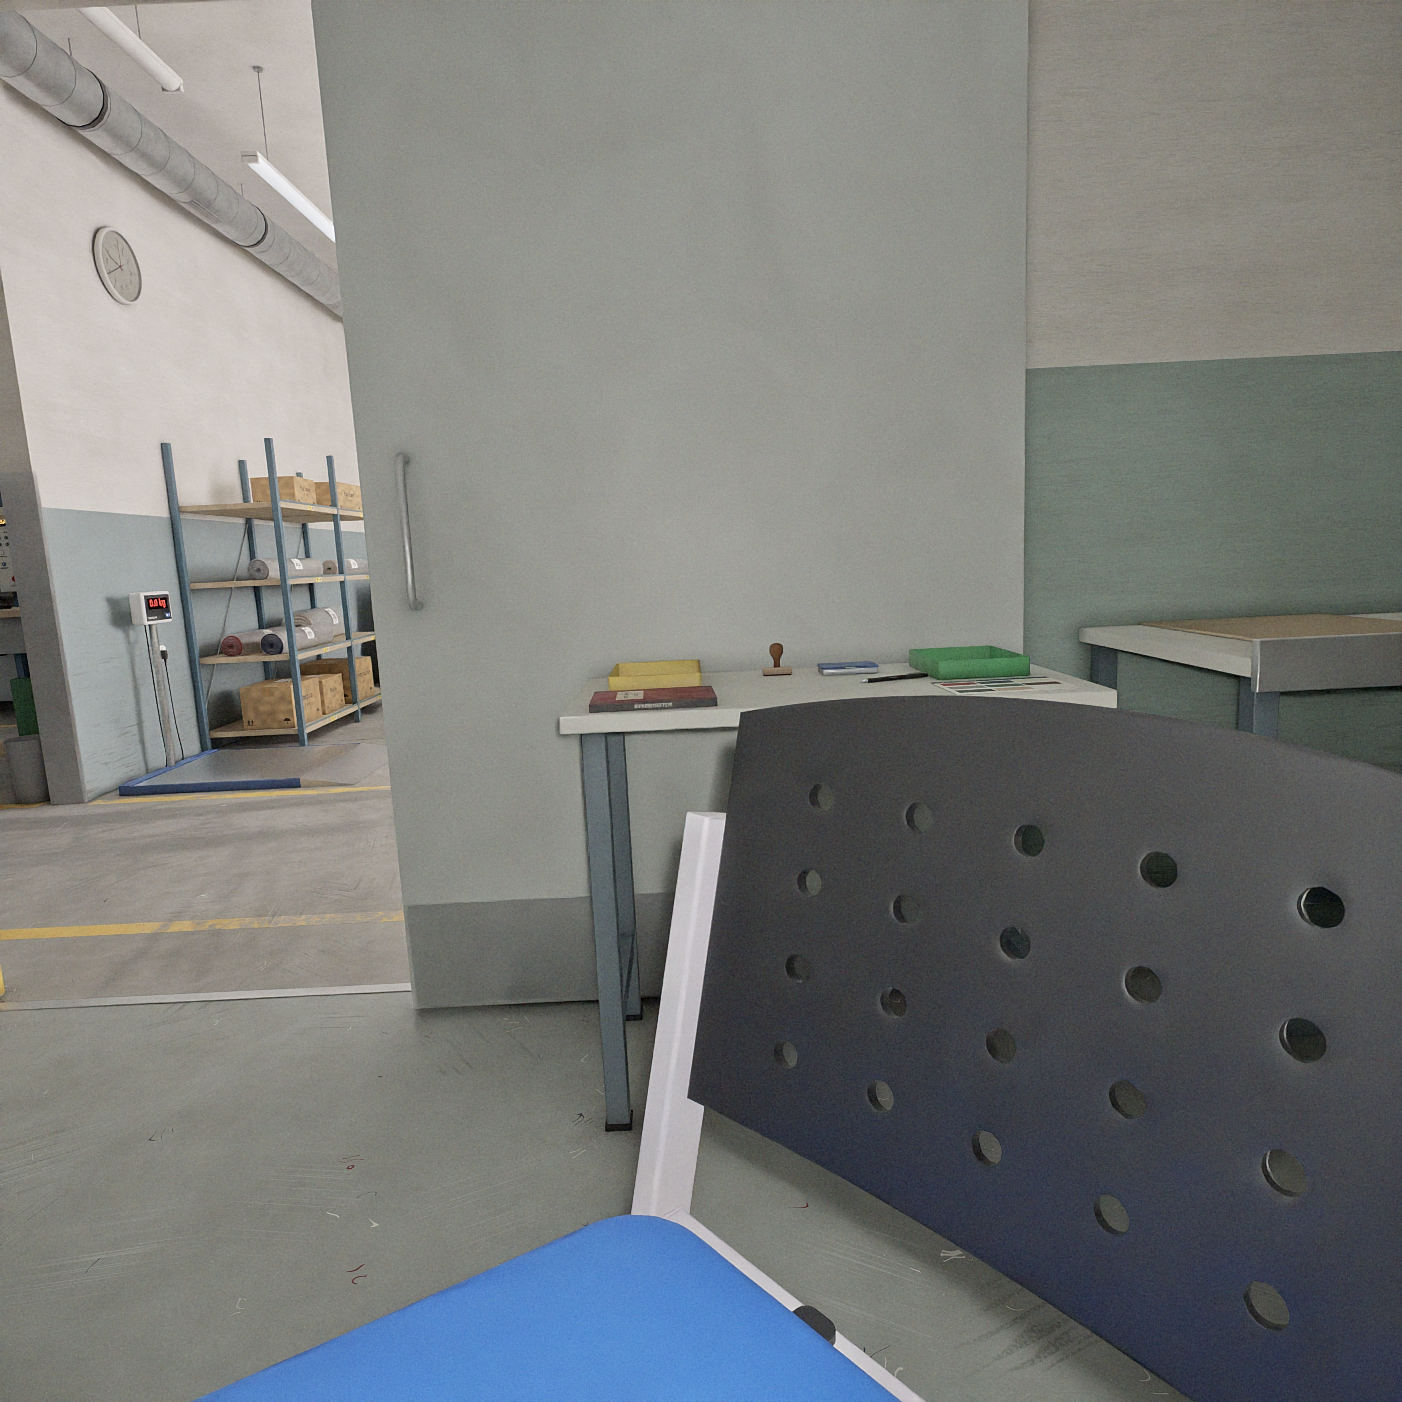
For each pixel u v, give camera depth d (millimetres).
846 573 1927
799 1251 1315
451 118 1784
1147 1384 1083
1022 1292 1224
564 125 1787
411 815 2001
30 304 4055
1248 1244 411
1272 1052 412
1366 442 1948
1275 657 1373
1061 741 513
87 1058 1948
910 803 579
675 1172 669
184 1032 2040
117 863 3300
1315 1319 385
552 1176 1501
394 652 1945
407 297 1834
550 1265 562
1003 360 1863
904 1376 1109
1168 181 1864
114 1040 2019
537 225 1815
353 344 1847
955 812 557
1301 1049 1763
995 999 526
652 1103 670
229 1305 1267
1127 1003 469
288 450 6656
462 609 1932
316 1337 1207
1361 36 1825
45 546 4073
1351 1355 373
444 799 1996
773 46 1769
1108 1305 460
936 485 1900
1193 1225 431
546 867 2022
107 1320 1251
